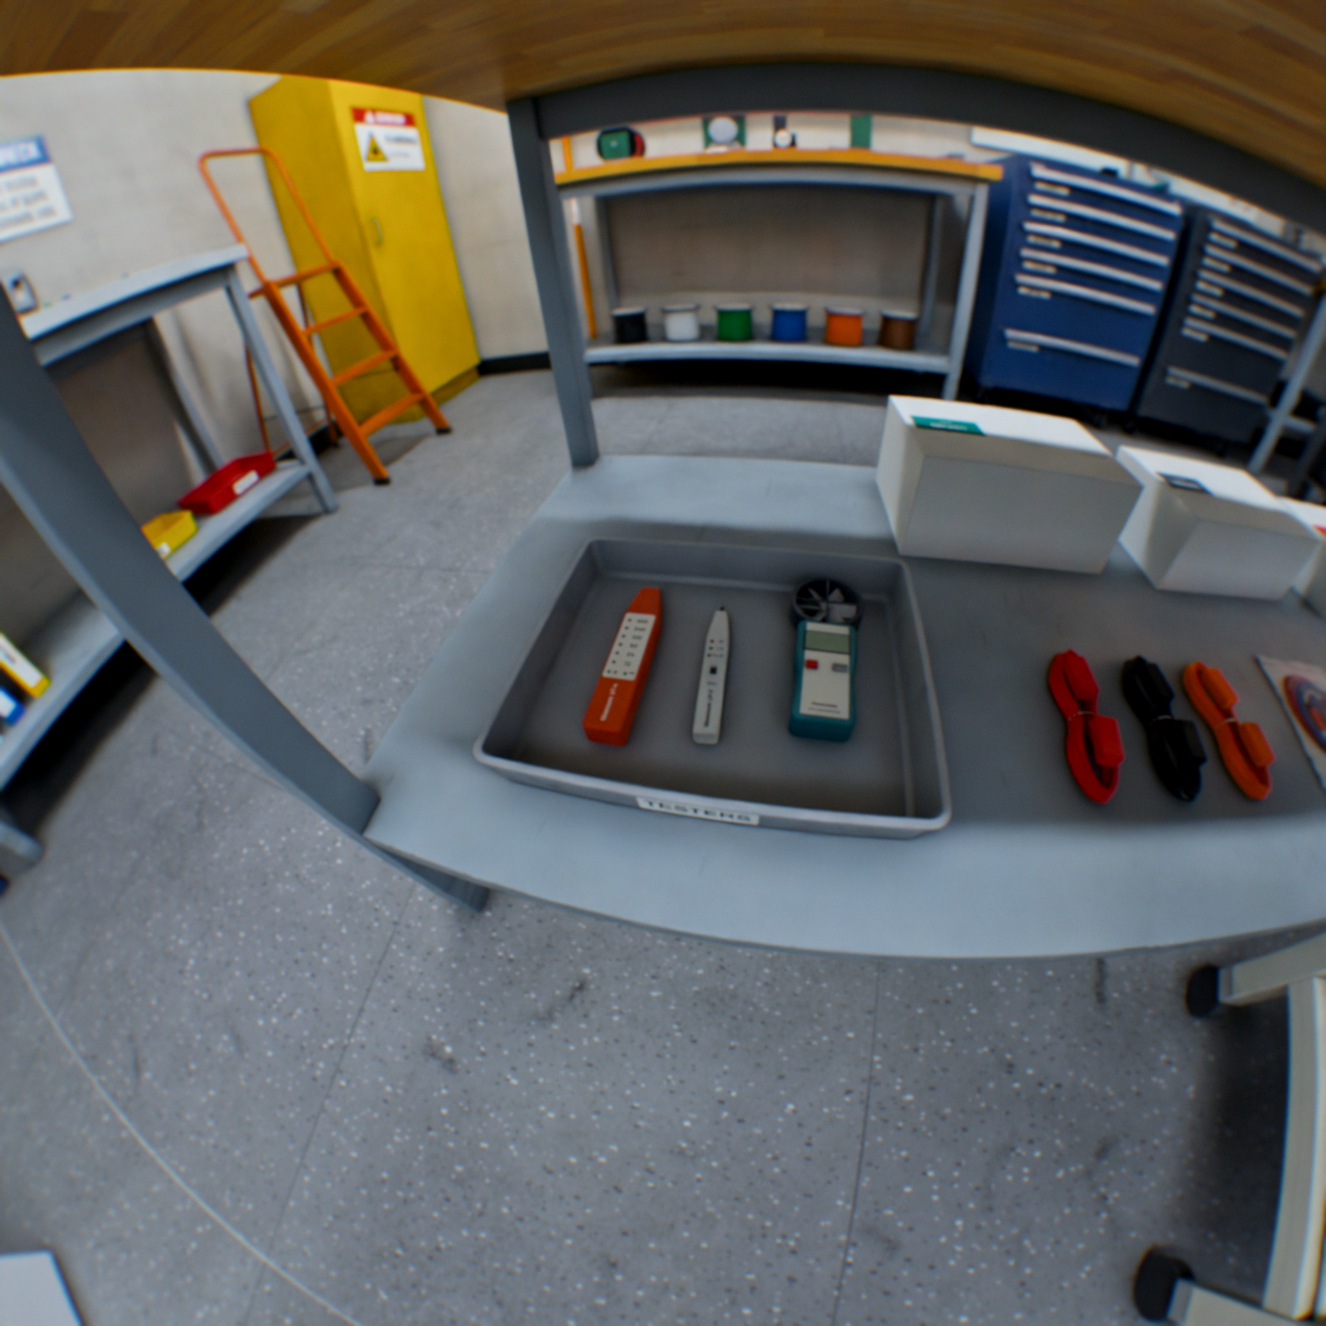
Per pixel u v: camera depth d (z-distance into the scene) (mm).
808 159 1091
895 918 286
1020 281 1217
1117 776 306
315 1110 345
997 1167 270
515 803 379
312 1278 191
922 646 399
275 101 1001
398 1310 186
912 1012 420
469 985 482
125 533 169
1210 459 1372
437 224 1774
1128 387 1332
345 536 1301
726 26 270
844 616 482
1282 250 720
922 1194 270
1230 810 271
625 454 1471
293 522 1435
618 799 359
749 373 2022
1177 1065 277
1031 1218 218
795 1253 247
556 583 584
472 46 253
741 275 1871
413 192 1570
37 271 607
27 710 591
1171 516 450
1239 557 416
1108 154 318
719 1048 422
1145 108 245
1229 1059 252
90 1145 214
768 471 747
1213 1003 283
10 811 598
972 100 330
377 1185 292
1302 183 206
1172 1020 317
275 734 277
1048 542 506
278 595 1120
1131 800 307
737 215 1685
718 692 422
